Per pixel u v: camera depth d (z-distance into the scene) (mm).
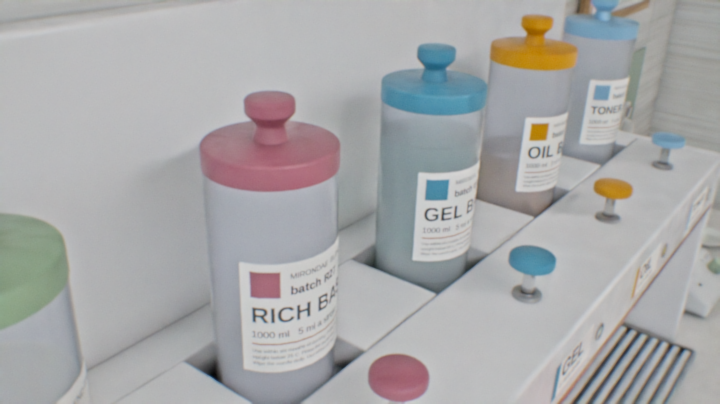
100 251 488
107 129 465
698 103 1677
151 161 501
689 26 1635
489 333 563
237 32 532
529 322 579
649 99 1680
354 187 718
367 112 699
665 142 877
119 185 485
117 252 500
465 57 828
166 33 481
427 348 543
